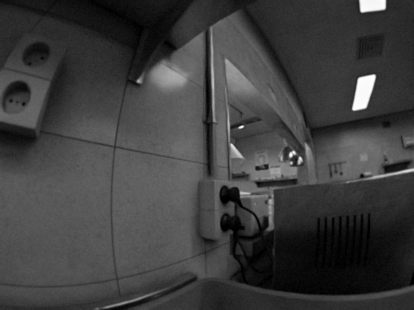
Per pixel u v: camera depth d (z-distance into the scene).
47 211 0.132
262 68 0.953
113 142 0.221
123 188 0.223
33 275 0.090
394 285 0.130
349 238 0.239
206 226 0.320
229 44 0.613
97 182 0.194
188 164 0.336
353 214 0.245
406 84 1.374
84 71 0.187
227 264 0.384
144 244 0.230
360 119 3.000
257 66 0.869
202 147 0.378
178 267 0.269
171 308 0.147
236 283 0.193
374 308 0.069
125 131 0.238
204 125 0.396
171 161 0.303
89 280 0.148
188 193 0.324
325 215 0.284
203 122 0.394
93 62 0.198
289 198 0.342
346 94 2.156
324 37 1.211
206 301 0.189
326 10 0.891
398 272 0.136
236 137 5.161
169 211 0.281
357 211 0.241
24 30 0.091
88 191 0.182
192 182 0.337
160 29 0.235
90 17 0.183
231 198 0.319
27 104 0.107
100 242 0.178
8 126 0.087
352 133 3.125
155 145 0.280
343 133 3.280
